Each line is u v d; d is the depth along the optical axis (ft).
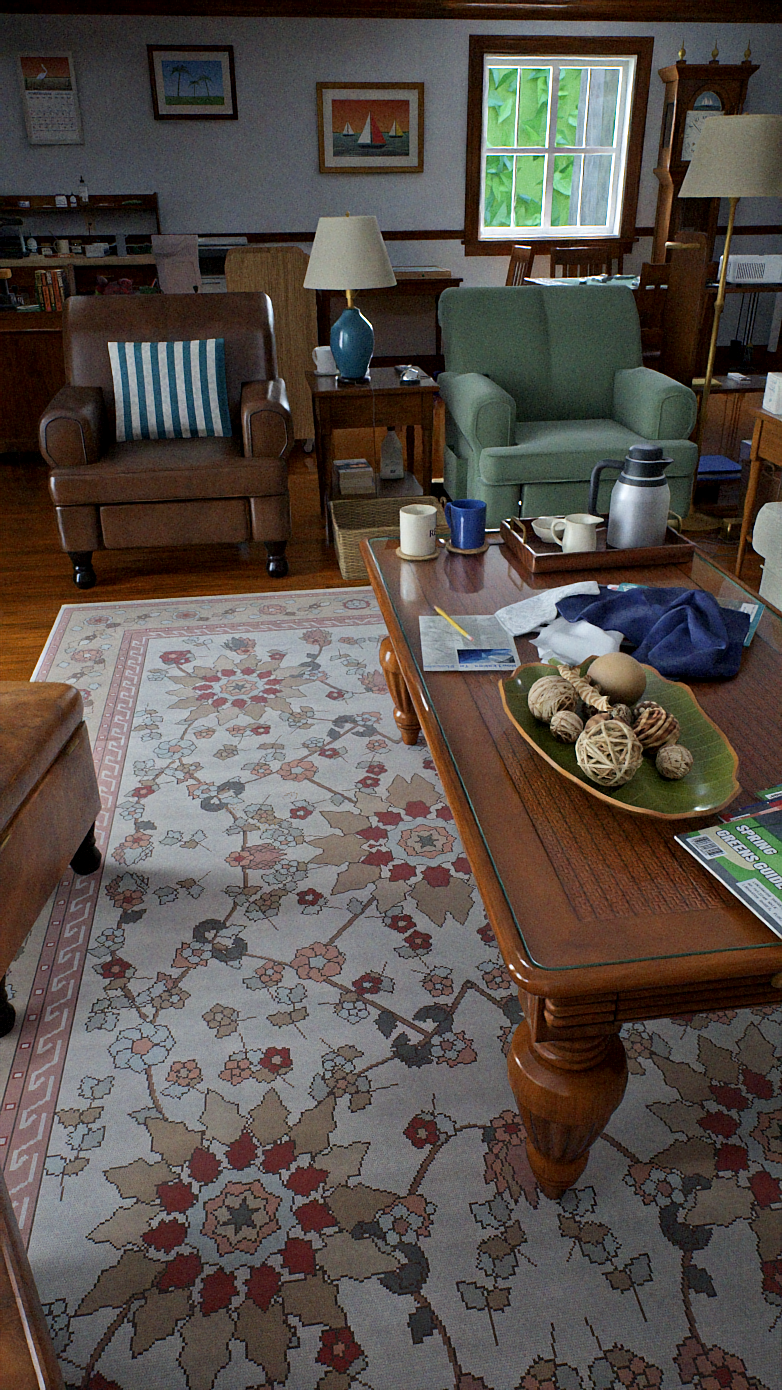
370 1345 3.747
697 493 14.451
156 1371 3.671
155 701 8.578
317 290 22.377
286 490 10.860
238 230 22.170
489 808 4.119
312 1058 5.000
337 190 22.076
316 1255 4.068
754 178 10.689
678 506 11.572
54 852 5.534
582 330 12.463
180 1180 4.385
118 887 6.260
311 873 6.371
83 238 21.737
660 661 5.224
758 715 4.852
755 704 4.956
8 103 20.416
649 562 6.744
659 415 11.409
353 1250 4.086
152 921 5.962
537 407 12.488
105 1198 4.310
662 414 11.409
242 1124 4.648
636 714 4.496
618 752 4.355
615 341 12.522
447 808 7.033
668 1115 4.671
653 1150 4.500
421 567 6.837
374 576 6.608
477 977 5.508
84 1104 4.759
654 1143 4.534
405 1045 5.071
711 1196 4.291
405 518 6.806
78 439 10.585
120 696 8.670
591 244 23.169
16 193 21.202
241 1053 5.034
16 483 15.326
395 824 6.860
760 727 4.742
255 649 9.548
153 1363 3.697
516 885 3.657
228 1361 3.700
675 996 3.559
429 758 7.662
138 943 5.786
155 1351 3.735
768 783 4.291
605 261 21.446
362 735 8.000
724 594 6.296
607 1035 3.786
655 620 5.494
